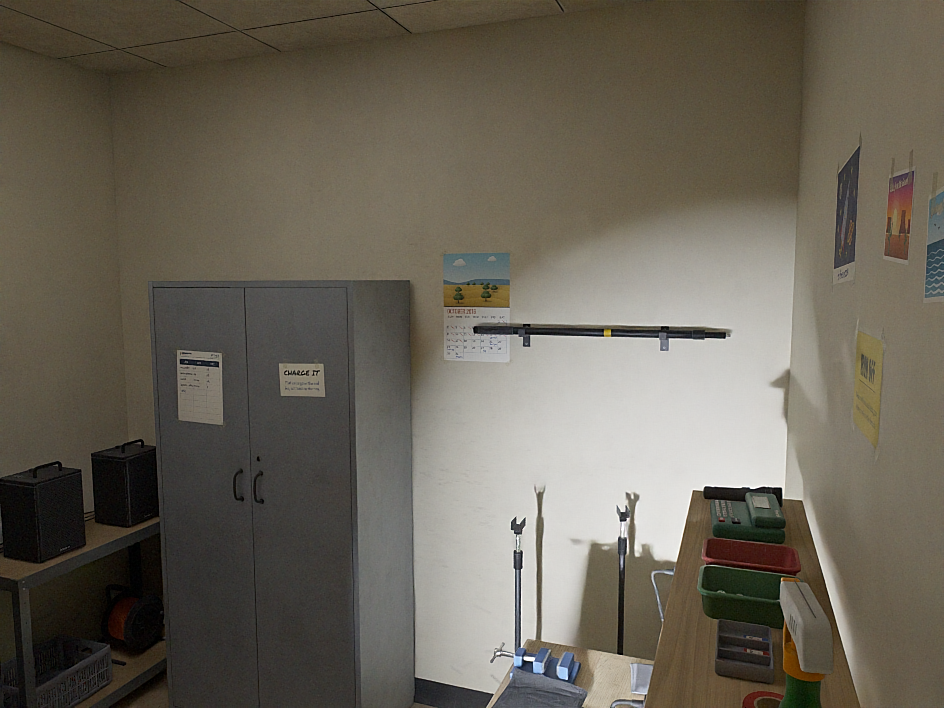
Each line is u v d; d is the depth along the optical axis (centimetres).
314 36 283.0
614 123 258.0
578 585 280.1
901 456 77.7
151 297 280.3
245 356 267.1
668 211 254.4
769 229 243.3
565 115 263.9
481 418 287.6
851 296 116.2
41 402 310.6
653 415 263.3
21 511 270.6
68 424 323.5
